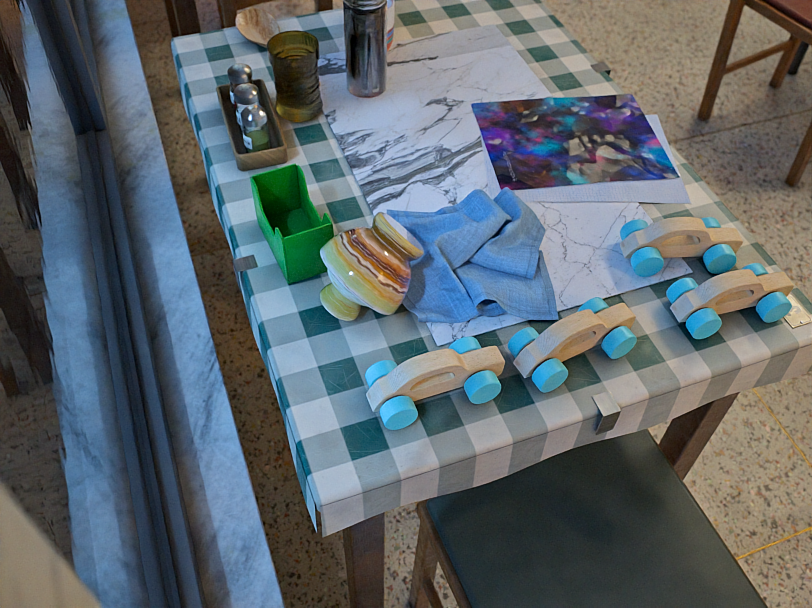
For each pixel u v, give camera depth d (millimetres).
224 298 1983
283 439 1731
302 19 1433
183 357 1243
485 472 913
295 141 1209
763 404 1818
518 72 1336
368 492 850
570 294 1020
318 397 914
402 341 968
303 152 1192
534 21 1448
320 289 1019
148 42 2714
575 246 1075
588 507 1150
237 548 1046
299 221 1092
